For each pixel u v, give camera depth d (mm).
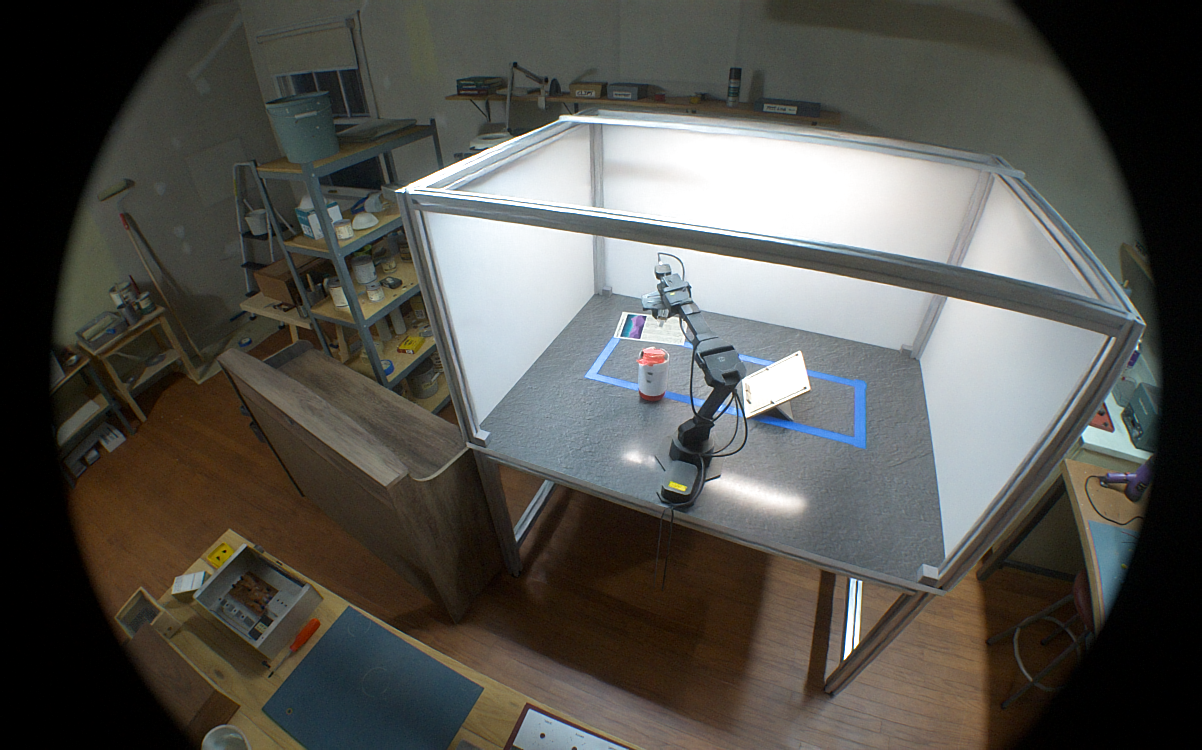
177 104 2871
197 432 2836
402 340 2715
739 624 1939
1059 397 855
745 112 2130
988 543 986
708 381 1156
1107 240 1943
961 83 1889
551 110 2723
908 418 1616
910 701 1651
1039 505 1687
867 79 2044
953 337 1547
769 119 2320
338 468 1642
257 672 1094
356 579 2101
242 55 3197
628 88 2316
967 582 2017
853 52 2001
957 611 1916
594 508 2405
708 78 2314
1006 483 922
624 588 2076
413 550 1662
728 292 2083
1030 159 1932
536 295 1782
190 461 2642
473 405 1488
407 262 2646
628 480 1432
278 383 1732
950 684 1681
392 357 2588
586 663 1830
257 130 3525
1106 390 698
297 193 3974
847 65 2043
